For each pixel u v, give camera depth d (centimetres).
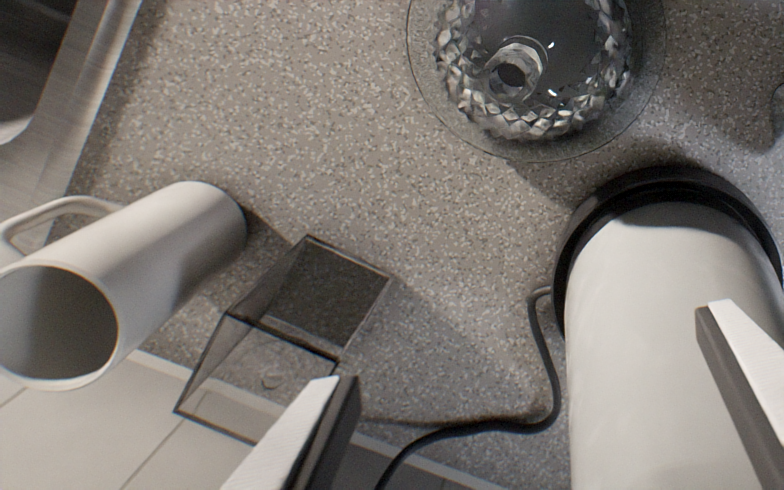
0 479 26.9
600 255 29.5
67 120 32.6
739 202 33.4
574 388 24.0
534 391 37.0
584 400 22.3
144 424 31.8
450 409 36.9
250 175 33.9
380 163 34.2
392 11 32.9
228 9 32.5
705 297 24.0
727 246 28.4
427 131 34.1
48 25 46.7
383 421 36.7
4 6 46.3
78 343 27.6
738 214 34.4
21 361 25.7
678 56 34.2
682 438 17.7
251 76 33.1
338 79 33.4
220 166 33.8
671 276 25.4
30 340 26.4
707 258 26.8
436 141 34.2
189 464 31.1
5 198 33.2
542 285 35.9
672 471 16.7
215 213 32.0
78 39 32.0
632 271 26.5
